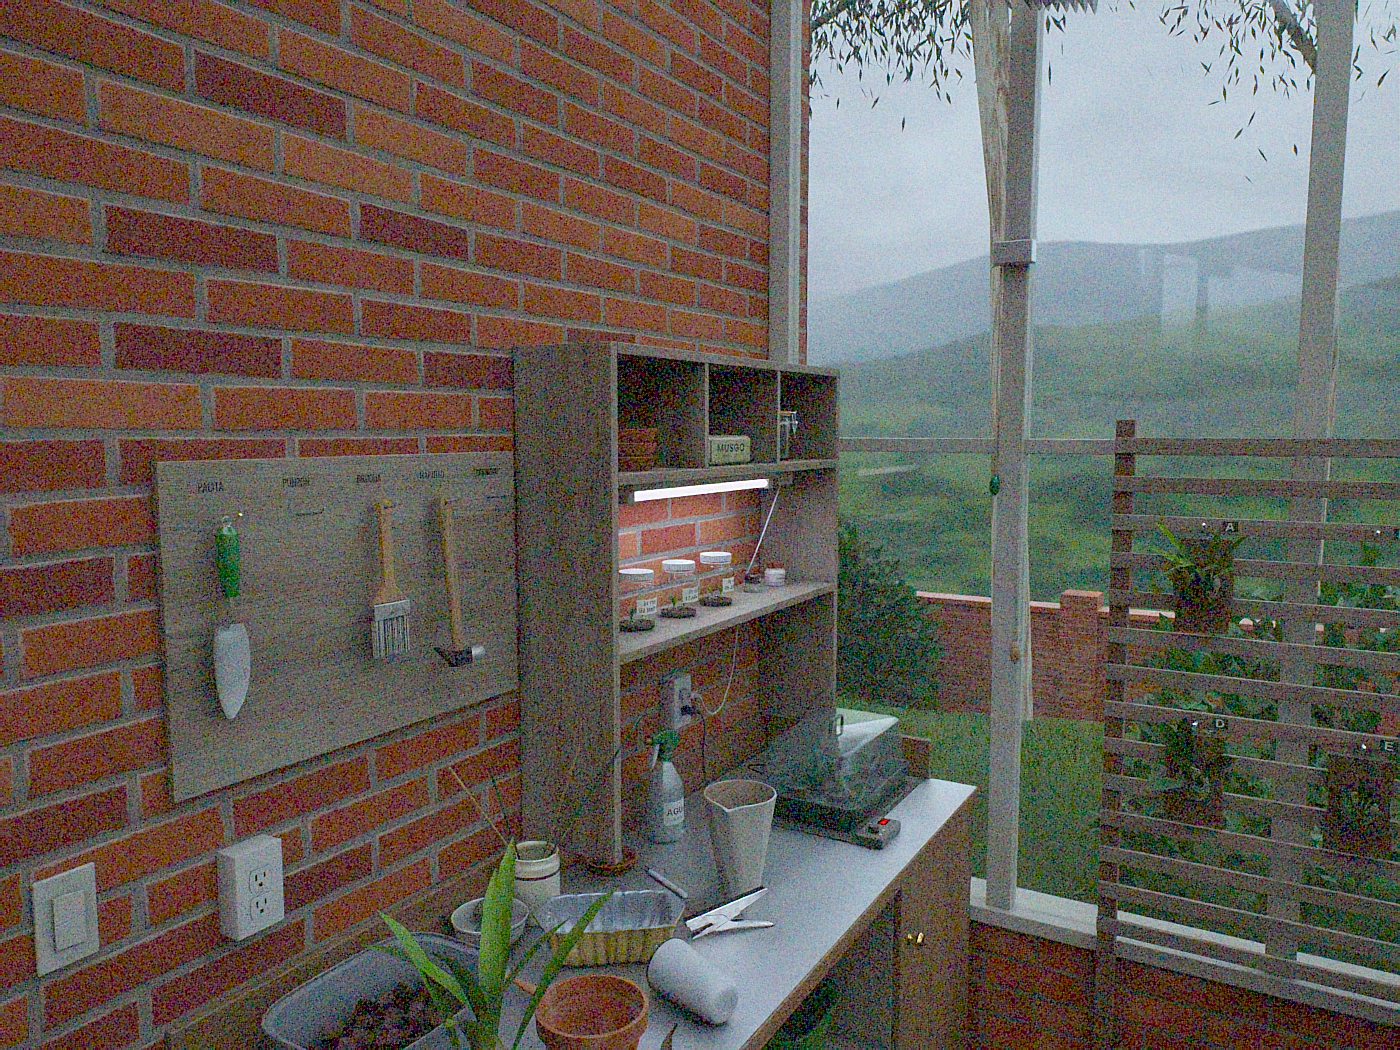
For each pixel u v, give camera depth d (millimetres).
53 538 1180
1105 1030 2367
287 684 1441
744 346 2603
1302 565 2074
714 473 2052
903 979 2097
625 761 2224
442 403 1699
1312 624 2124
